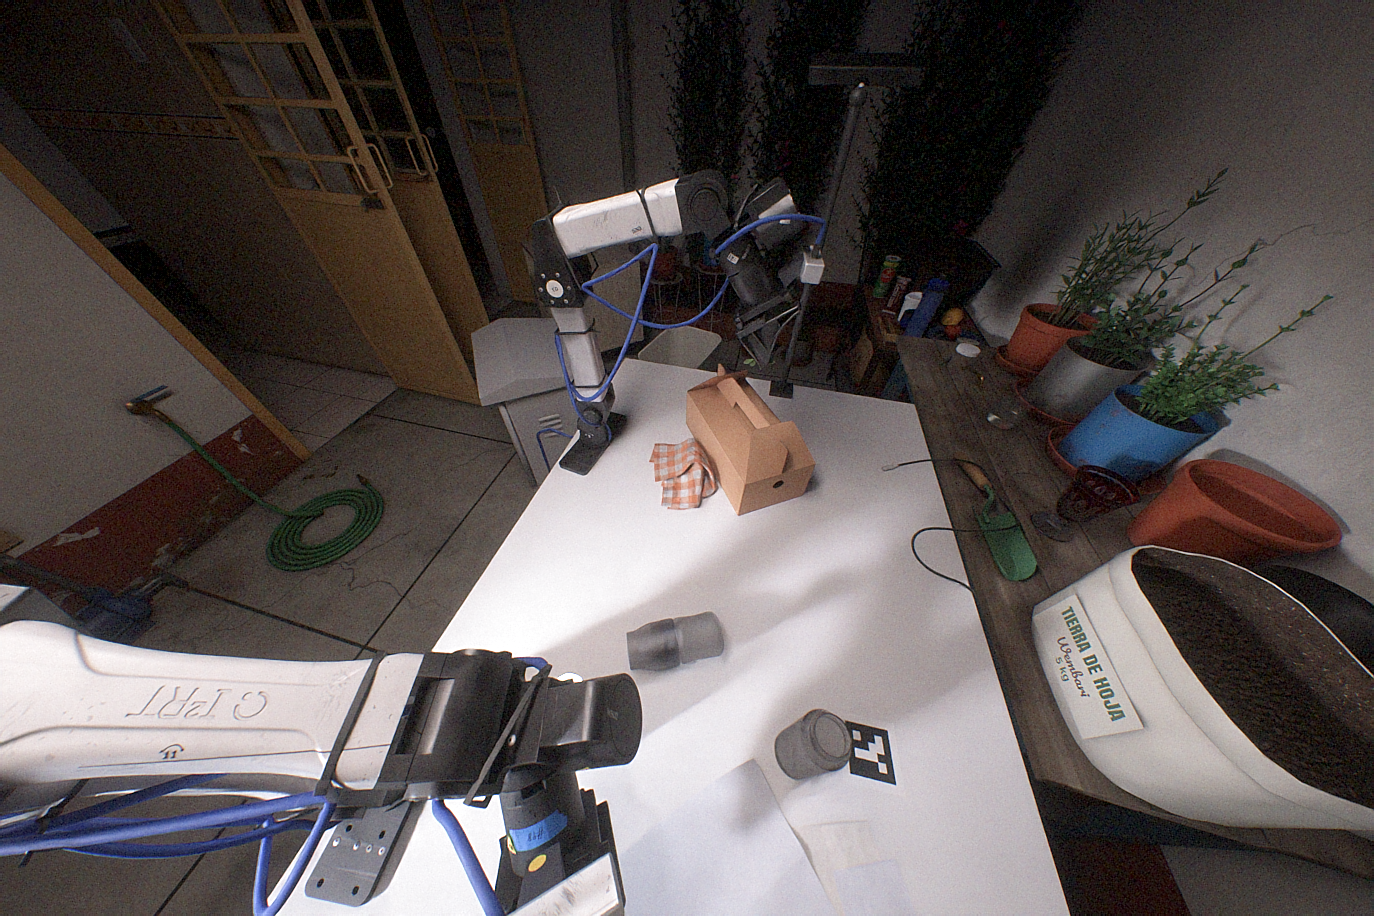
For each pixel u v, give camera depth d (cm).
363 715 21.8
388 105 423.2
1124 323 84.3
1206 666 46.7
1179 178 94.7
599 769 46.0
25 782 17.4
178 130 157.4
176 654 19.9
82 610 120.8
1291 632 45.3
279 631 129.8
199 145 159.7
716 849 41.3
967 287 186.2
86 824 24.4
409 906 38.3
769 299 54.1
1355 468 59.4
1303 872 57.1
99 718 17.3
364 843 40.7
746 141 230.9
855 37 177.8
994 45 139.3
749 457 65.4
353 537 154.8
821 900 38.9
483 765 23.7
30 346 109.9
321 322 218.1
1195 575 51.2
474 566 147.6
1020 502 79.7
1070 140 135.0
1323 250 67.4
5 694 16.5
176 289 324.7
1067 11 134.0
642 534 69.5
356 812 34.8
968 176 182.8
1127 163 110.3
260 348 251.9
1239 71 86.0
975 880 40.1
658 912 38.2
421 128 430.9
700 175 47.7
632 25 208.7
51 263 110.7
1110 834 75.6
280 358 250.5
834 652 55.7
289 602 136.8
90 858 92.3
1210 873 66.7
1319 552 61.4
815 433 89.6
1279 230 73.9
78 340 117.5
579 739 24.9
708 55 190.1
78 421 120.2
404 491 173.3
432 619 133.3
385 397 222.5
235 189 170.3
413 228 195.1
